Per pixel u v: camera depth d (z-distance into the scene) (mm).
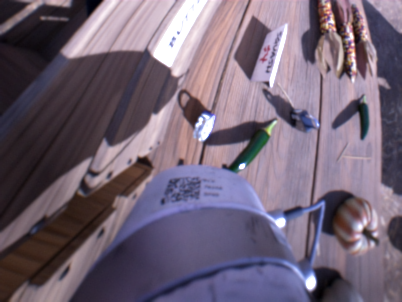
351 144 213
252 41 291
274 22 342
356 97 295
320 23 374
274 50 241
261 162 151
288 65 290
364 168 176
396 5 2953
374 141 227
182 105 163
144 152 65
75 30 102
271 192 117
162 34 107
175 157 105
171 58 132
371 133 240
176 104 159
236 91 219
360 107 263
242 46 276
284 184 132
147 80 85
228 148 150
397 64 1745
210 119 149
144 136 75
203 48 239
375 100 305
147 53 90
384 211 426
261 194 111
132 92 64
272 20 343
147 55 89
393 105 1275
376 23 2119
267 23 332
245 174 129
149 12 81
